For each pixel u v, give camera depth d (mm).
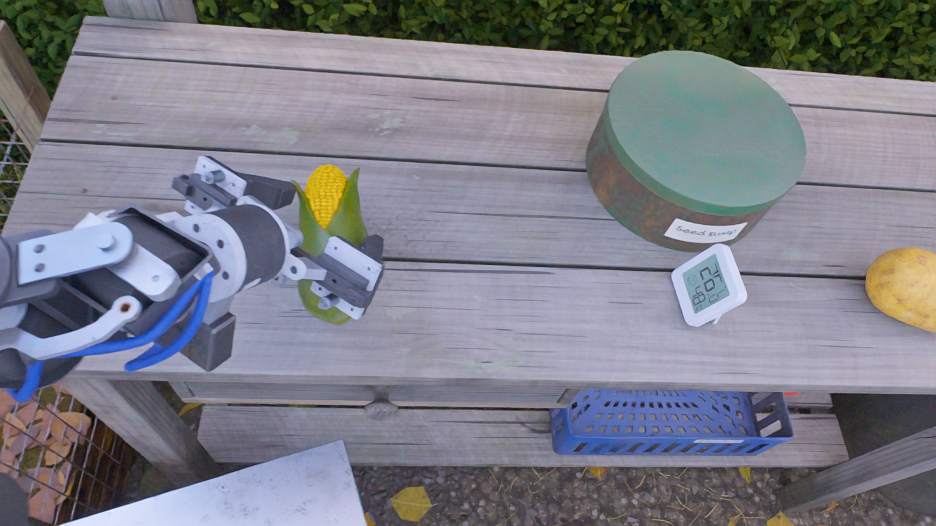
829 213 731
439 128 724
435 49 785
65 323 378
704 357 622
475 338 604
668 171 619
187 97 704
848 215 733
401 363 584
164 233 377
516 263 654
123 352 559
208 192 491
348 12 1195
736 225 643
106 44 728
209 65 730
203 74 723
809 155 772
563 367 600
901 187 767
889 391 644
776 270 684
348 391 671
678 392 1281
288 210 649
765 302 662
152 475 1277
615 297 644
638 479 1386
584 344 614
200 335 444
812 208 731
